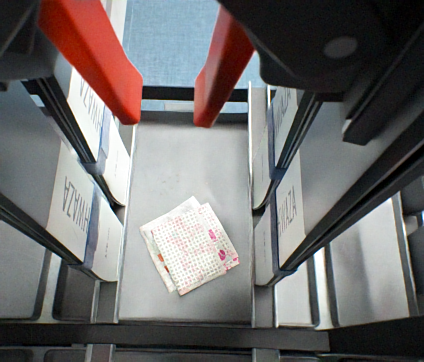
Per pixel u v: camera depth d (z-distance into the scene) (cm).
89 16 18.2
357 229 86.4
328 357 77.6
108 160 62.3
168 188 89.4
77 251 47.5
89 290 81.2
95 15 18.9
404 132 19.3
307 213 36.3
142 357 76.8
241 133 94.8
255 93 84.1
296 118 43.8
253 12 12.1
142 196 88.6
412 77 17.3
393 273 83.1
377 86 18.3
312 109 42.3
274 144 56.1
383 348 49.6
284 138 48.5
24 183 32.0
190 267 81.3
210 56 21.6
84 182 49.2
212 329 69.9
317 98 21.3
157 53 118.7
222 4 11.9
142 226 84.9
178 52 118.9
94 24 18.7
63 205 41.6
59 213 40.5
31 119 33.0
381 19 12.6
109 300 69.5
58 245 42.6
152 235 83.4
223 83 20.0
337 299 81.1
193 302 80.5
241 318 79.5
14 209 31.8
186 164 91.6
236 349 89.2
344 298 81.2
